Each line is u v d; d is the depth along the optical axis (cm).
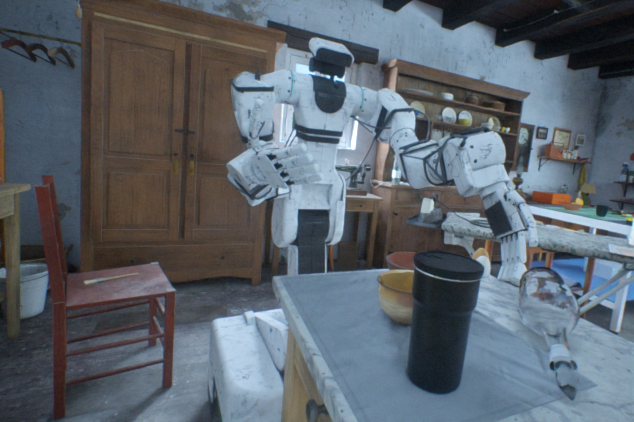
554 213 295.1
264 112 98.9
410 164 96.3
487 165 66.4
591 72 488.1
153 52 219.4
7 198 159.7
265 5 291.7
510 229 60.9
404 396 42.2
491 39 401.6
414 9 352.1
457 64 385.1
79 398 140.4
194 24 227.4
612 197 487.9
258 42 245.9
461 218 165.5
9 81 230.2
